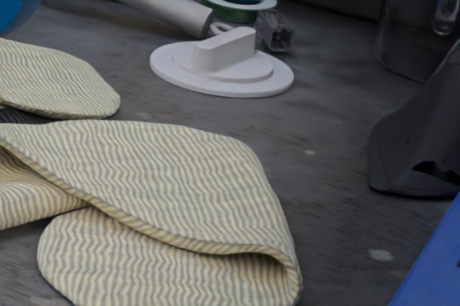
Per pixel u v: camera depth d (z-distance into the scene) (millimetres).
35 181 492
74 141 517
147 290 436
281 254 442
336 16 764
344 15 767
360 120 611
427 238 501
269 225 471
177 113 599
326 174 550
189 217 478
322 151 573
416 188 533
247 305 434
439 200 535
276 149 570
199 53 633
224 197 490
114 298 431
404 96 647
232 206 484
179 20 698
